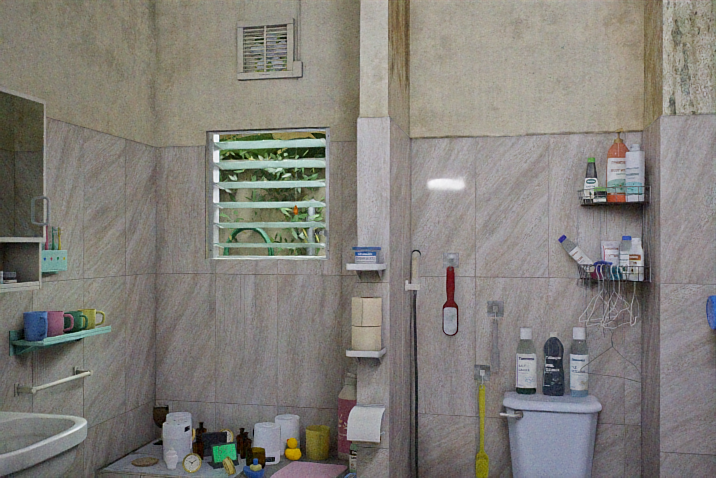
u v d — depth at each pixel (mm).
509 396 2841
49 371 2567
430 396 3051
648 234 2720
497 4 3000
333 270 3144
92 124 2843
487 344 2999
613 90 2899
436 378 3045
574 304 2922
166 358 3319
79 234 2743
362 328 2426
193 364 3290
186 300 3297
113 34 2992
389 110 2578
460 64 3033
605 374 2896
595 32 2914
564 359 2931
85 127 2797
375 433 2410
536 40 2965
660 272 2502
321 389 3156
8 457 1815
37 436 2220
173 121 3322
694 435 2478
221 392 3260
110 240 2954
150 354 3281
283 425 3052
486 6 3010
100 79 2898
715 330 2463
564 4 2941
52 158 2582
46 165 2548
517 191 2972
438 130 3053
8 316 2358
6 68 2361
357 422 2437
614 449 2888
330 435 3147
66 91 2678
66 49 2678
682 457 2486
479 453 2992
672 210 2493
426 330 3054
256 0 3233
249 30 3213
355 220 3123
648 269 2719
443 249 3039
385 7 2546
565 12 2940
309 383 3168
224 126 3267
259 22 3198
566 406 2705
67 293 2670
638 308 2784
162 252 3324
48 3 2574
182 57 3313
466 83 3028
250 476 2731
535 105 2966
